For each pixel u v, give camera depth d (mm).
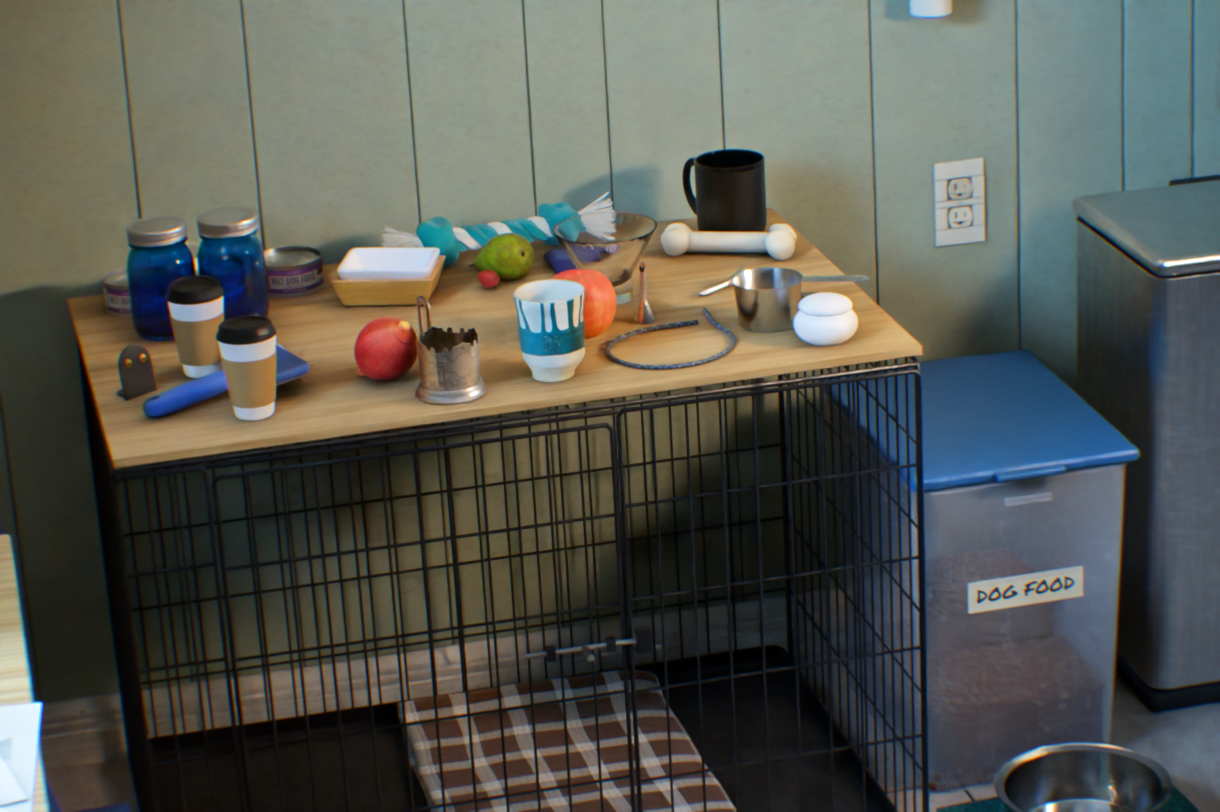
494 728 4057
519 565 4143
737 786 3624
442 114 3908
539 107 3935
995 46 4054
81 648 4034
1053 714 3880
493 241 3781
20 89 3767
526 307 3417
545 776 3923
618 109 3961
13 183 3805
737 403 4139
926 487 3696
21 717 2422
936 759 3873
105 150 3819
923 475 3544
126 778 4031
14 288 3850
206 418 3406
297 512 4018
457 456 4069
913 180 4091
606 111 3958
